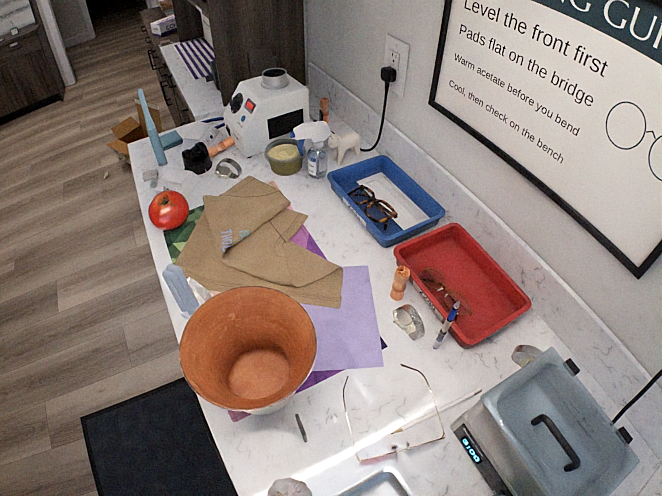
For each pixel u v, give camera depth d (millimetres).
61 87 3222
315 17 1007
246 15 977
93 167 2420
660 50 313
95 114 2939
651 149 374
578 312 568
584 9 377
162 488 1164
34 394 1355
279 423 539
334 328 648
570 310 583
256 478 482
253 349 598
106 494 1120
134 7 5560
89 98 3166
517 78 524
